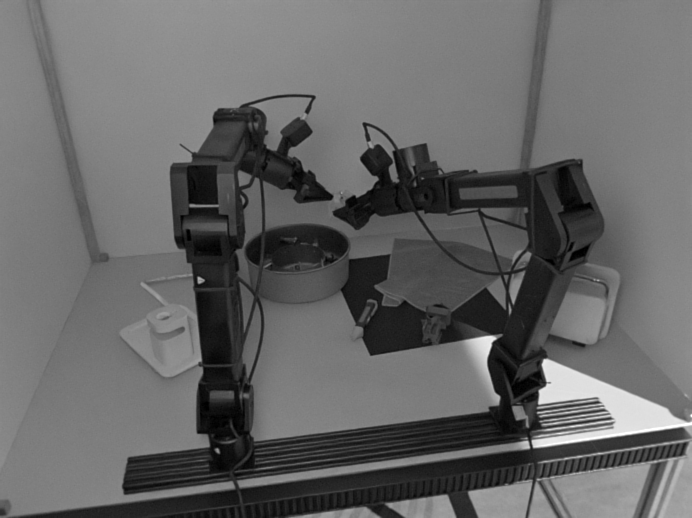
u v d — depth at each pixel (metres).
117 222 1.525
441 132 1.543
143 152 1.450
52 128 1.334
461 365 1.154
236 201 0.783
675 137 1.031
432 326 1.196
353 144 1.523
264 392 1.098
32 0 1.245
